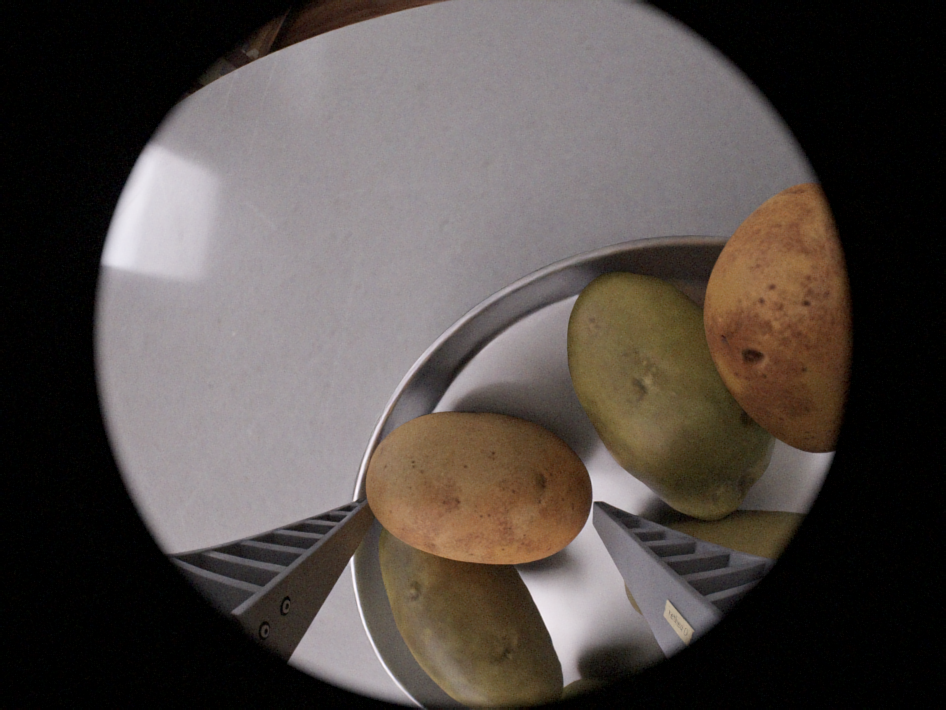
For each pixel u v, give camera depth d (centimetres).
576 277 13.6
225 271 23.6
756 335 6.5
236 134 24.7
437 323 18.4
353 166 20.8
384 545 13.5
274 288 21.9
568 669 14.9
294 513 20.3
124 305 28.4
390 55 20.8
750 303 6.5
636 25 16.2
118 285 29.3
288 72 23.7
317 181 21.6
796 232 5.8
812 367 5.8
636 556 8.6
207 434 23.1
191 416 23.8
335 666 18.9
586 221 16.5
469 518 9.9
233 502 22.0
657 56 15.9
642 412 10.6
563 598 15.4
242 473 21.8
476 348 17.4
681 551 8.5
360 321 19.8
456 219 18.5
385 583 12.8
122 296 28.7
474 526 9.9
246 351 22.3
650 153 15.8
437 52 19.7
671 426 10.2
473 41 19.1
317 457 20.0
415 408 15.8
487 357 17.4
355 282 20.1
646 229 15.7
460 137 18.8
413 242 19.1
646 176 15.8
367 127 20.7
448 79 19.3
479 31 19.0
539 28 17.9
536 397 16.5
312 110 22.4
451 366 16.5
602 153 16.5
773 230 6.2
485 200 18.1
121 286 29.0
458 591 11.4
